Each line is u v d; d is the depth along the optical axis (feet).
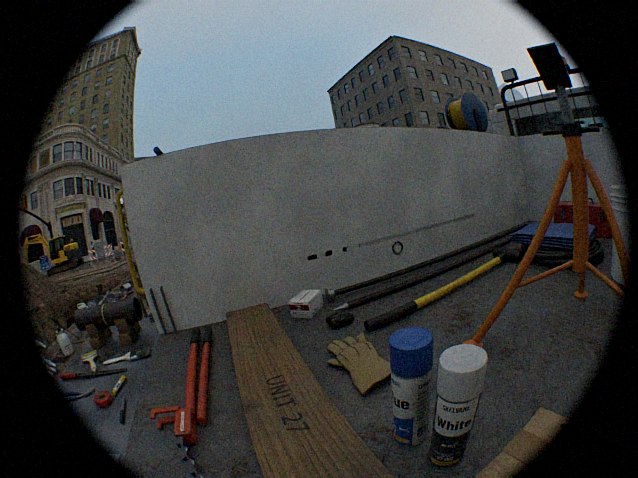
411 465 1.048
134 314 3.456
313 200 3.947
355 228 4.231
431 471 0.959
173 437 1.367
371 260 4.388
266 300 3.821
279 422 1.466
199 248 3.420
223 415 1.682
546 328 1.835
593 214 3.498
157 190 3.130
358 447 1.176
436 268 4.290
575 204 1.378
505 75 5.290
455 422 0.875
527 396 1.216
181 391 1.976
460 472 0.878
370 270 4.399
